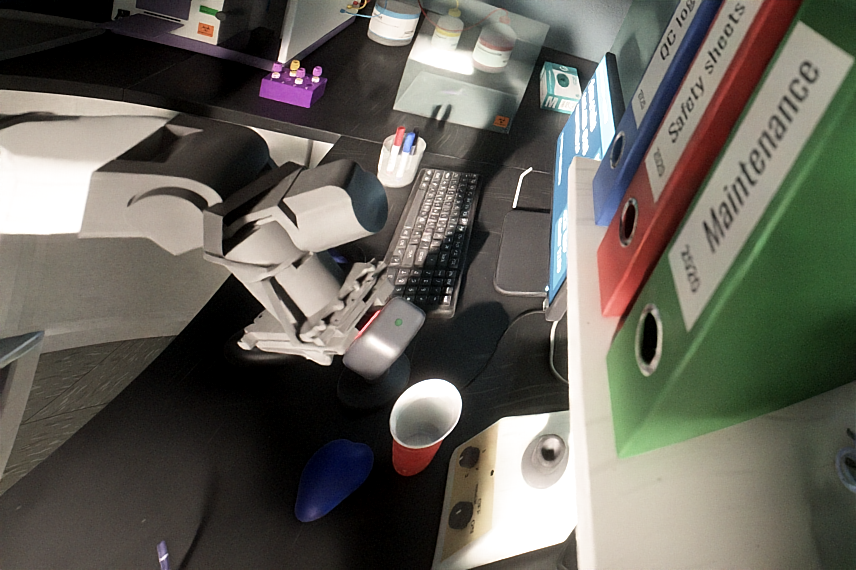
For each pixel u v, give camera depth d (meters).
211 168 0.222
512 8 1.412
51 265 0.628
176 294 0.735
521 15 1.435
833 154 0.152
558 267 0.607
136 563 0.282
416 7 1.257
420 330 0.548
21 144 0.179
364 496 0.360
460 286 0.646
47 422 0.671
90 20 0.635
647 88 0.327
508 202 0.873
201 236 0.217
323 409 0.403
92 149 0.191
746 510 0.183
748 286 0.163
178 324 0.756
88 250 0.642
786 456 0.220
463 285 0.651
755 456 0.212
